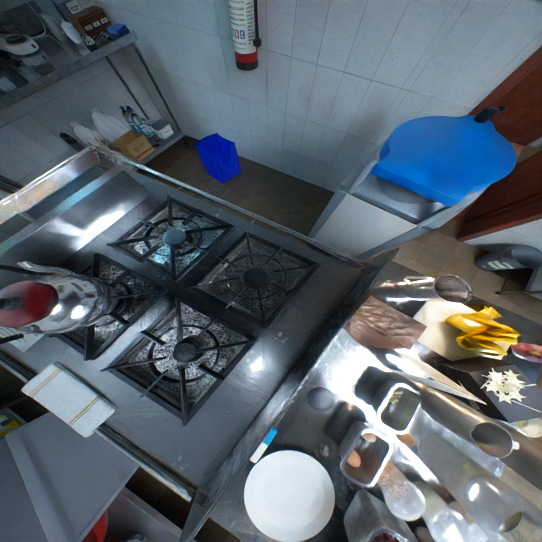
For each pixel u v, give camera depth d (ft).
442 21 2.283
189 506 3.622
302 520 1.419
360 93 3.309
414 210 2.322
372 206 2.582
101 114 4.969
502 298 4.876
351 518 1.376
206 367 1.743
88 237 2.179
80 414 1.646
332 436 1.619
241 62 3.380
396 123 3.475
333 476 1.534
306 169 5.609
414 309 1.959
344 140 4.237
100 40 3.563
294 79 3.581
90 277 1.671
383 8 2.391
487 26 2.177
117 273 2.256
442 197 1.895
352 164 4.718
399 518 1.364
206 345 1.974
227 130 5.633
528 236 4.318
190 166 6.338
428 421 1.650
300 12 2.752
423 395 1.641
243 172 6.250
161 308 1.973
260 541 1.415
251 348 1.845
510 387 1.412
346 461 1.401
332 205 3.019
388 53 2.724
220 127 5.654
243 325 1.915
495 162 1.963
